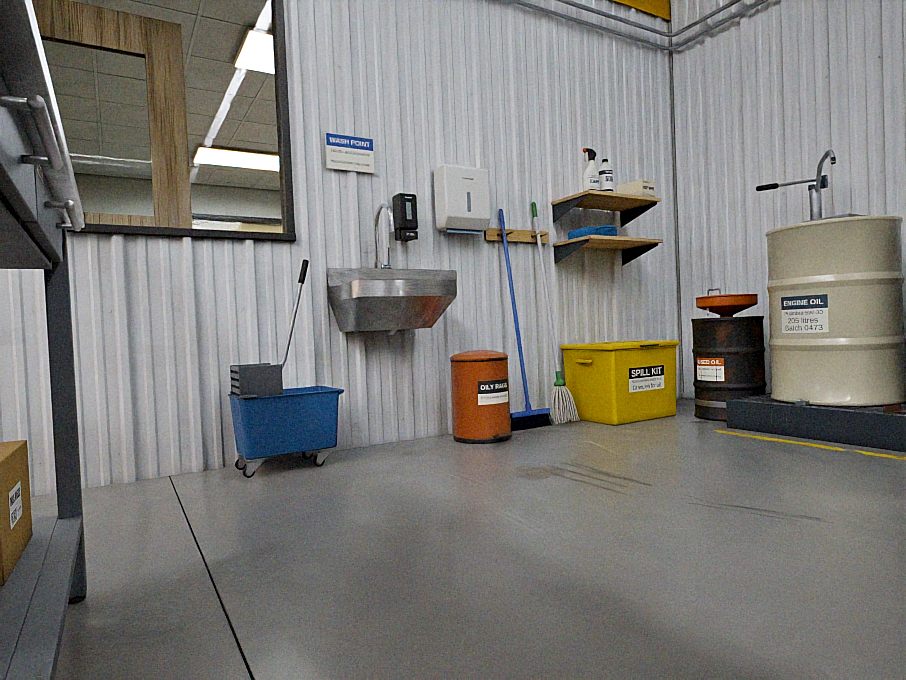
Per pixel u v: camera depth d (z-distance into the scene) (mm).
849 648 1015
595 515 1767
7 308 2252
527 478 2229
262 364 2651
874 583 1252
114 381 2433
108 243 2424
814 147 3413
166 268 2529
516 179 3492
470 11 3343
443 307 2820
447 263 3239
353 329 2745
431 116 3213
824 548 1449
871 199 3166
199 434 2582
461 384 2960
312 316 2846
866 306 2673
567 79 3715
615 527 1657
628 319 4002
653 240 3609
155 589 1377
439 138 3216
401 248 3094
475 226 3213
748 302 3255
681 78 4168
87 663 1072
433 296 2721
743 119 3759
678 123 4186
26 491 1158
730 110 3856
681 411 3692
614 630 1104
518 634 1105
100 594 1364
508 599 1248
